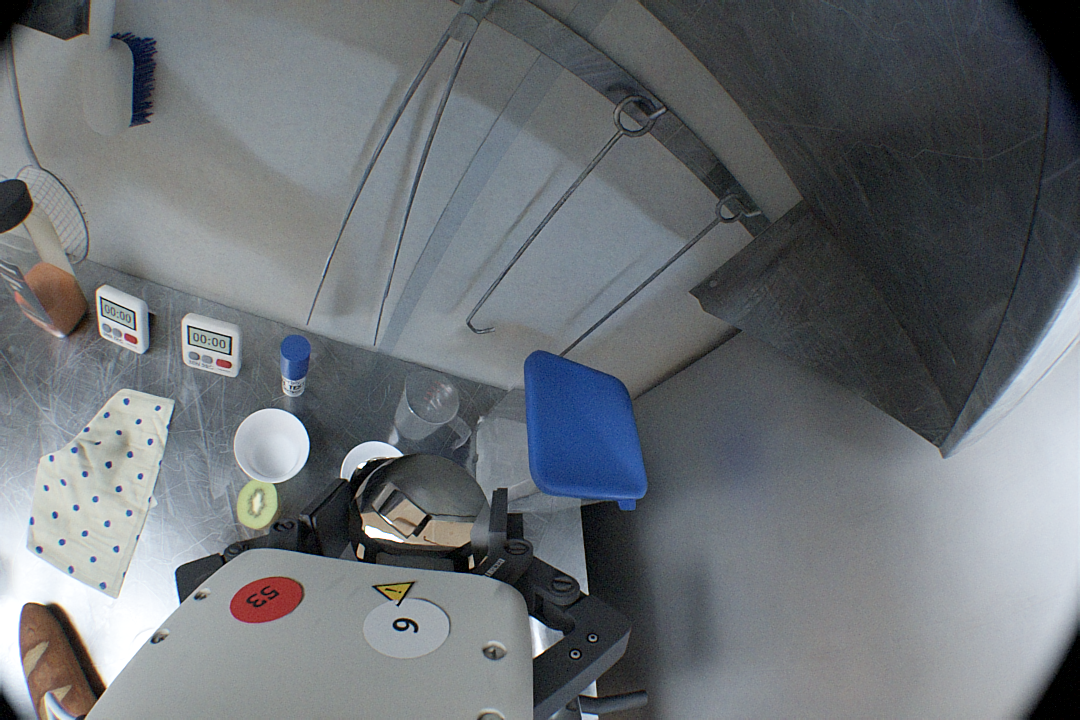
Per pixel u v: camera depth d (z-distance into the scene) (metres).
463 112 0.272
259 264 0.386
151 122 0.202
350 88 0.238
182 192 0.277
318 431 0.426
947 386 0.163
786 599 0.336
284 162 0.284
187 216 0.304
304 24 0.182
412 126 0.278
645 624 0.501
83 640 0.137
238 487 0.332
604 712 0.356
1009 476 0.156
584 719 0.390
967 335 0.096
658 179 0.333
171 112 0.203
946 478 0.219
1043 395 0.135
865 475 0.306
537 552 0.516
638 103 0.244
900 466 0.271
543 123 0.285
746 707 0.306
